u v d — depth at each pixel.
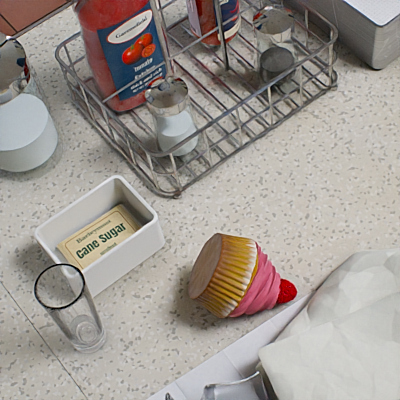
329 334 0.655
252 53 0.858
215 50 0.866
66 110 0.848
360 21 0.794
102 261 0.704
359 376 0.640
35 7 2.238
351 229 0.740
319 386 0.640
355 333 0.653
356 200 0.755
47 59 0.887
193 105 0.832
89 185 0.797
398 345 0.647
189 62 0.862
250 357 0.689
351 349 0.647
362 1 0.841
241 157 0.793
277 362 0.651
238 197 0.771
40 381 0.700
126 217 0.757
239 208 0.765
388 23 0.778
